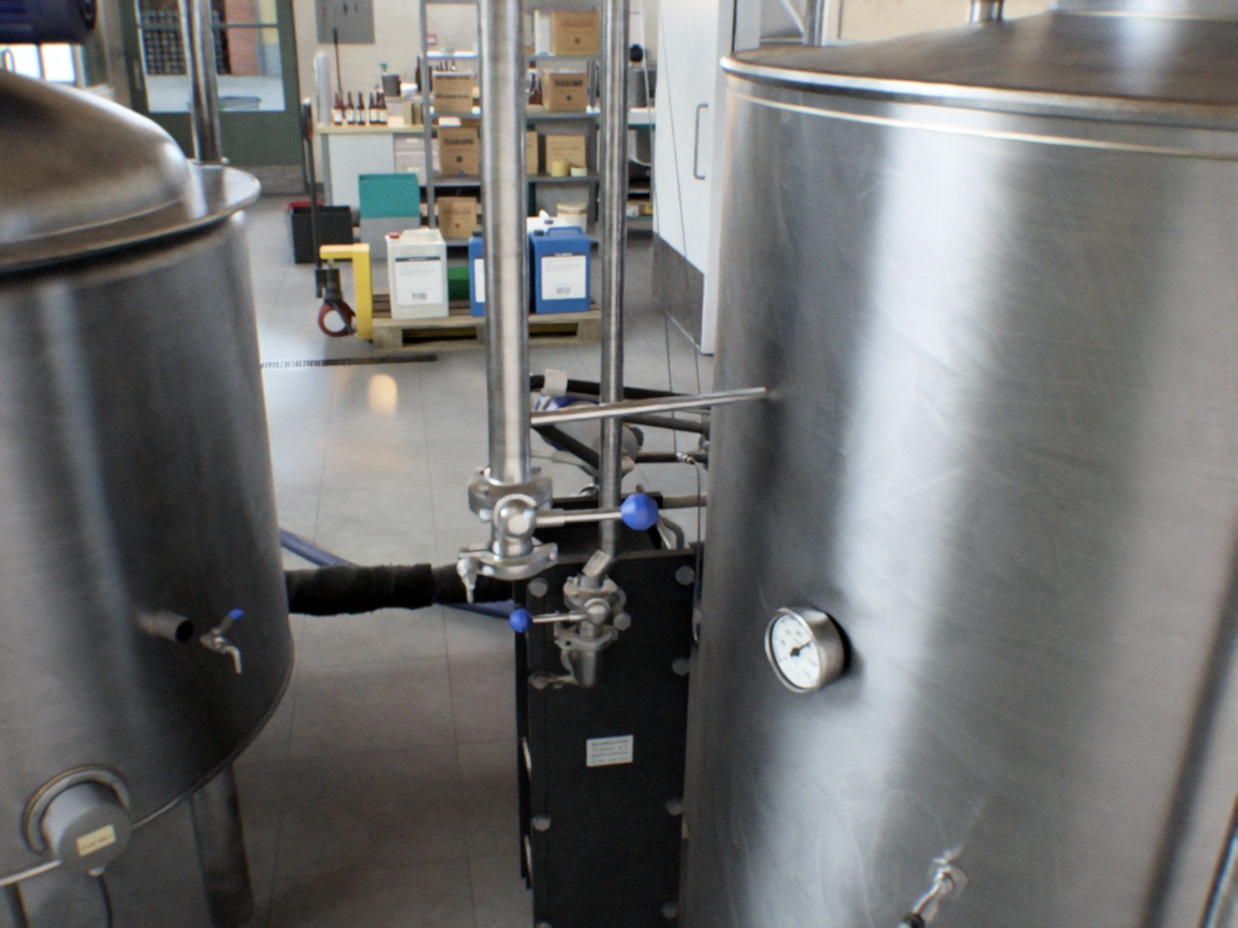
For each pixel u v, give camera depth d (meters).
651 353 5.756
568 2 7.192
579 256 5.808
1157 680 0.856
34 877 2.279
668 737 1.920
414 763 2.655
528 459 1.015
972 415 0.876
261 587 1.951
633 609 1.810
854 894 1.107
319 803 2.516
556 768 1.901
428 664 3.052
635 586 1.795
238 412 1.819
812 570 1.057
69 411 1.488
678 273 6.102
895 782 1.030
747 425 1.135
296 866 2.330
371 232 7.581
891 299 0.906
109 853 1.626
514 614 1.574
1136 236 0.762
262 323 6.180
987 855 0.984
